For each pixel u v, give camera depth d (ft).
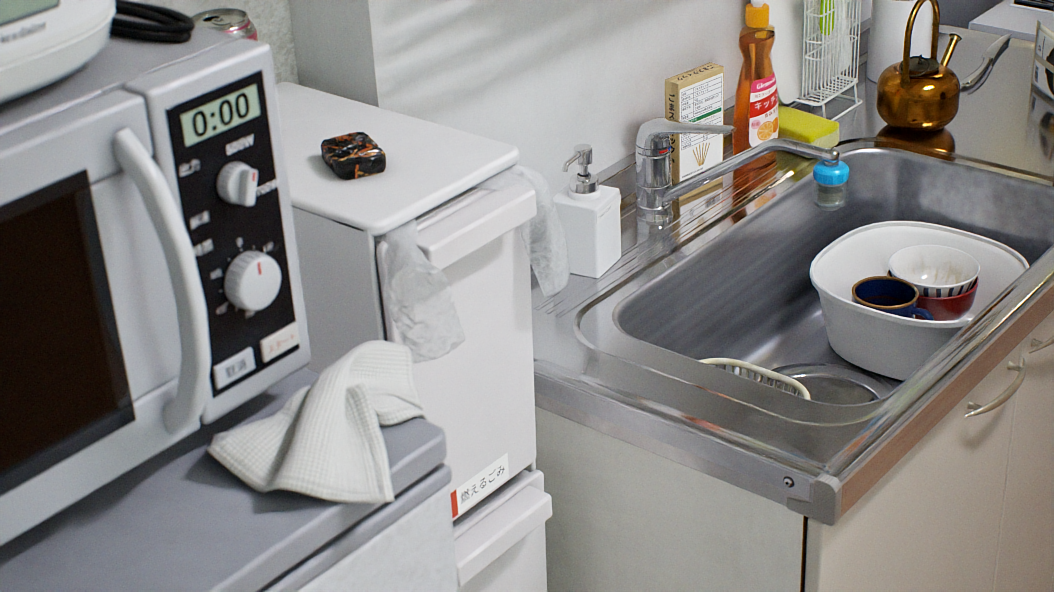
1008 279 6.727
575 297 5.994
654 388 5.410
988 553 6.336
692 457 5.190
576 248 6.093
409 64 5.546
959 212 6.957
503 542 5.187
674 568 5.488
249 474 3.481
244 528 3.359
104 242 3.195
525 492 5.355
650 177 6.421
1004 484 6.260
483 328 4.962
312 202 4.622
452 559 3.806
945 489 5.747
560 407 5.506
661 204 6.479
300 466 3.415
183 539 3.334
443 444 3.645
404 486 3.572
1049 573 7.096
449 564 3.801
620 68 6.539
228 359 3.544
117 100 3.157
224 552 3.289
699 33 6.929
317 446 3.450
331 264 4.659
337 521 3.423
